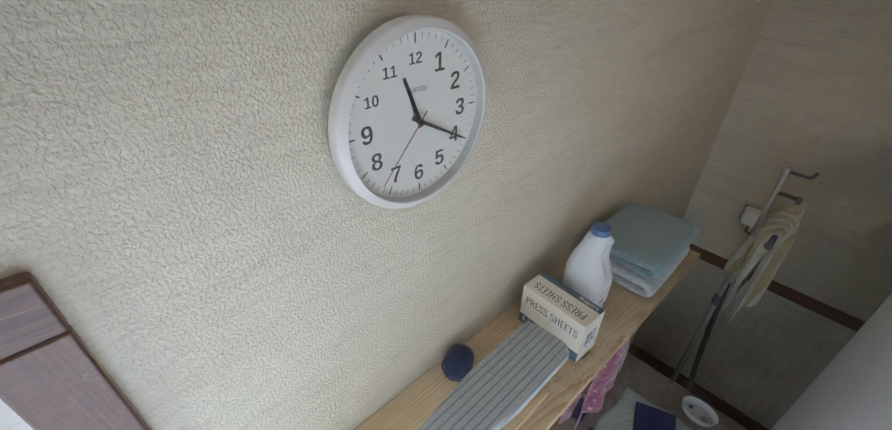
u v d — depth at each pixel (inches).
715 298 72.36
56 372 15.09
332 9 17.04
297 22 16.31
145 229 15.74
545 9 26.37
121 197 14.74
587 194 44.25
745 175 73.19
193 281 17.95
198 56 14.52
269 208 18.96
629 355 64.87
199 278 18.08
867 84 57.91
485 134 27.64
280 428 26.10
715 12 47.23
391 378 32.75
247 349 21.59
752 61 66.08
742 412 92.21
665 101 48.44
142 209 15.37
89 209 14.24
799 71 62.50
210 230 17.50
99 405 16.72
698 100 57.18
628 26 34.72
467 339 39.23
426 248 28.56
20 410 14.81
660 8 37.35
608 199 49.38
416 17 18.44
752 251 54.53
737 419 93.27
